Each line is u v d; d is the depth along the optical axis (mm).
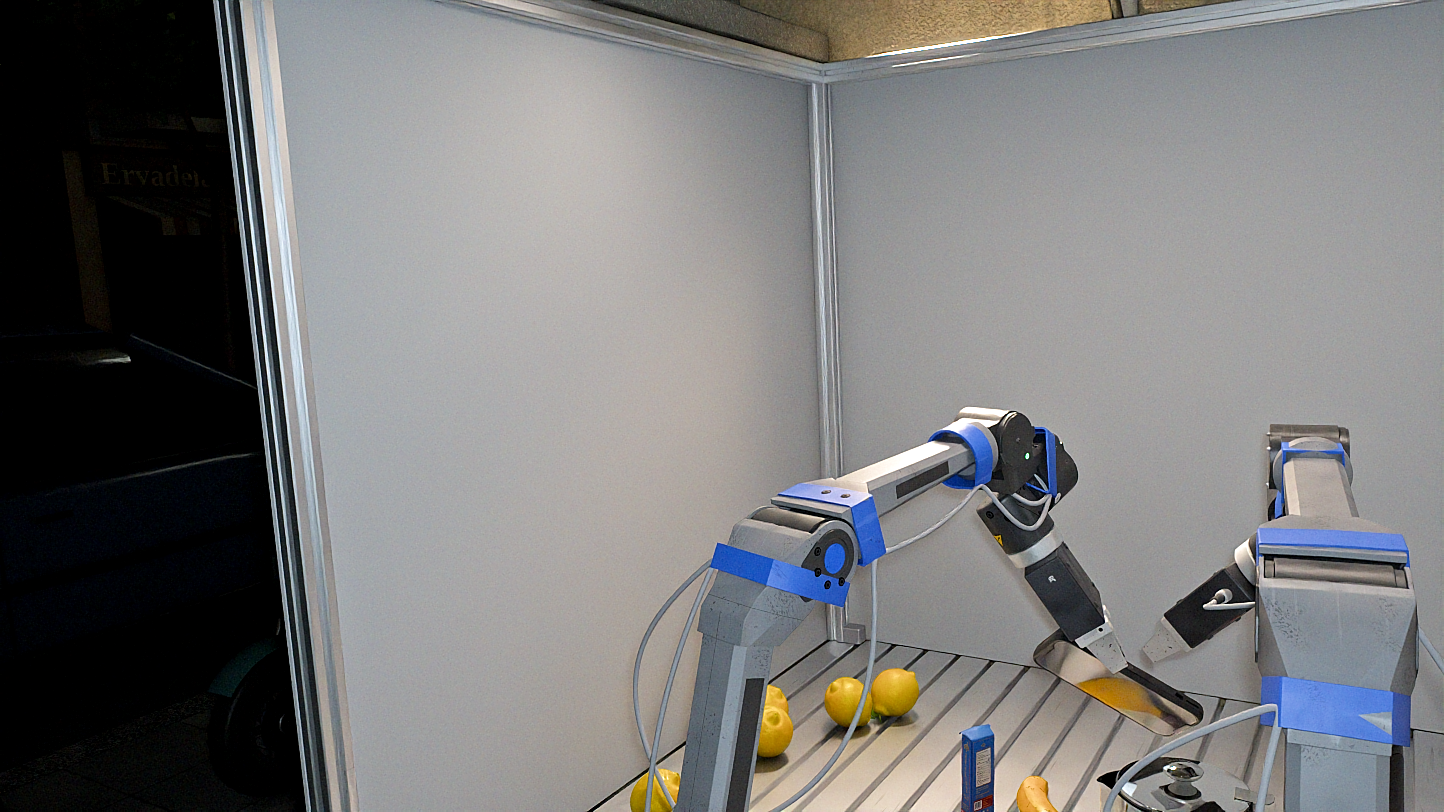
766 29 1742
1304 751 594
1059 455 1063
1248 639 1482
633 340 1324
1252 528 1457
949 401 1661
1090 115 1487
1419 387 1330
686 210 1410
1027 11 1754
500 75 1114
